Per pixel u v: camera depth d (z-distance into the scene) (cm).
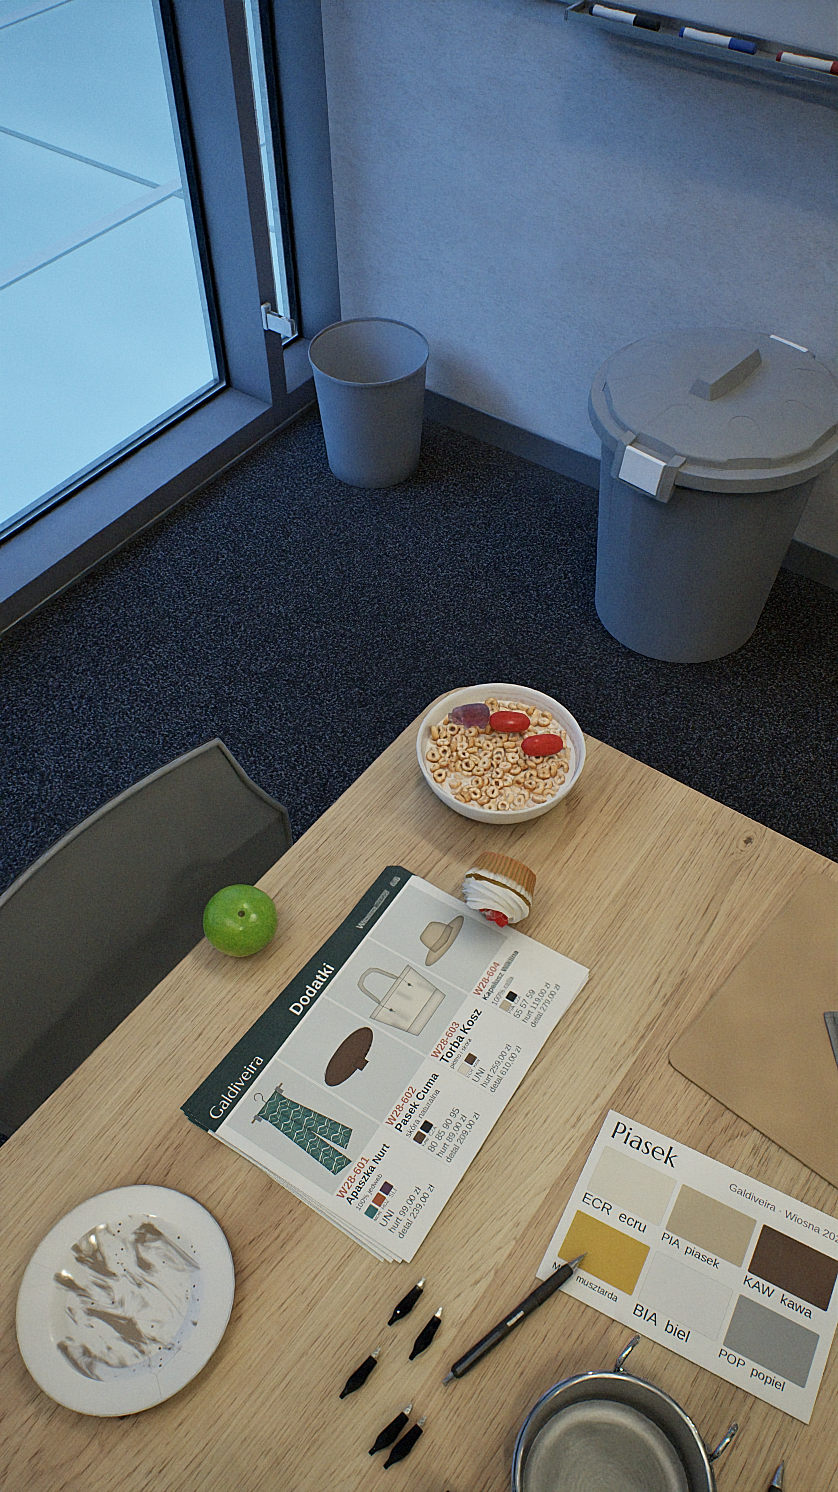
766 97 192.0
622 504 209.7
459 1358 85.4
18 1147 95.6
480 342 261.2
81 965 115.6
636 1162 94.3
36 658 234.1
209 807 119.4
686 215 213.2
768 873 112.0
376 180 250.0
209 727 222.1
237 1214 92.1
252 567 250.9
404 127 237.4
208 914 104.3
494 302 251.8
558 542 255.4
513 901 104.1
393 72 230.8
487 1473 80.8
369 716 223.6
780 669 230.7
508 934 107.6
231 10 213.7
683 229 215.3
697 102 199.2
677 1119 96.7
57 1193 93.2
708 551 206.6
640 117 206.8
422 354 257.2
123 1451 81.8
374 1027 101.8
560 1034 101.6
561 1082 98.8
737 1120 96.6
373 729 221.5
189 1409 83.4
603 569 228.4
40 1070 115.4
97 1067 100.0
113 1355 85.0
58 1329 85.8
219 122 230.2
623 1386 79.4
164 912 122.6
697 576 211.9
